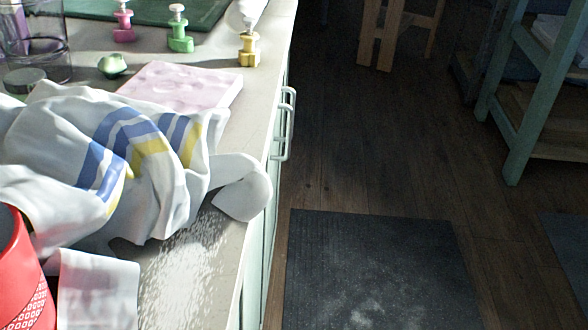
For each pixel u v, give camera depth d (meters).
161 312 0.317
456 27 3.338
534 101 1.737
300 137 2.091
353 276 1.473
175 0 0.785
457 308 1.399
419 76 2.662
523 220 1.739
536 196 1.857
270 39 0.702
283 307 1.368
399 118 2.275
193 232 0.378
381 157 2.006
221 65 0.622
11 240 0.236
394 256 1.551
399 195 1.811
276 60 0.645
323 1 2.981
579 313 1.417
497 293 1.460
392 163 1.976
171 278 0.338
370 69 2.695
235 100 0.551
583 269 1.554
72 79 0.568
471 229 1.684
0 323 0.236
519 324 1.373
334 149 2.032
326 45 2.934
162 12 0.737
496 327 1.360
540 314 1.406
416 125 2.233
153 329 0.304
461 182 1.900
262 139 0.489
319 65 2.696
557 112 1.949
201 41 0.681
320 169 1.912
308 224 1.646
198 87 0.533
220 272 0.347
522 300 1.444
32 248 0.260
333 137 2.107
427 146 2.095
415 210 1.747
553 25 1.860
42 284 0.268
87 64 0.601
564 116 1.925
